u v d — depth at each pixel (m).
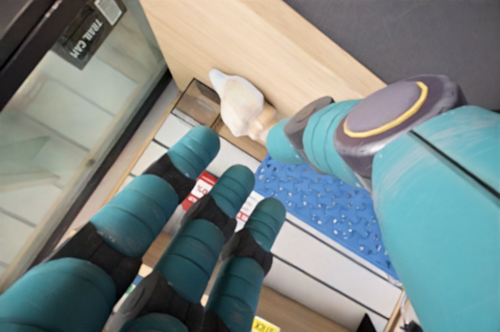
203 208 0.130
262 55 0.211
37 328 0.056
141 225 0.098
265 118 0.287
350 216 0.317
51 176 0.508
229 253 0.146
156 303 0.089
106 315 0.074
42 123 0.505
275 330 0.435
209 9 0.192
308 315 0.593
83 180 0.521
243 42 0.209
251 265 0.135
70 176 0.515
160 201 0.110
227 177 0.151
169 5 0.223
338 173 0.087
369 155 0.060
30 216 0.499
